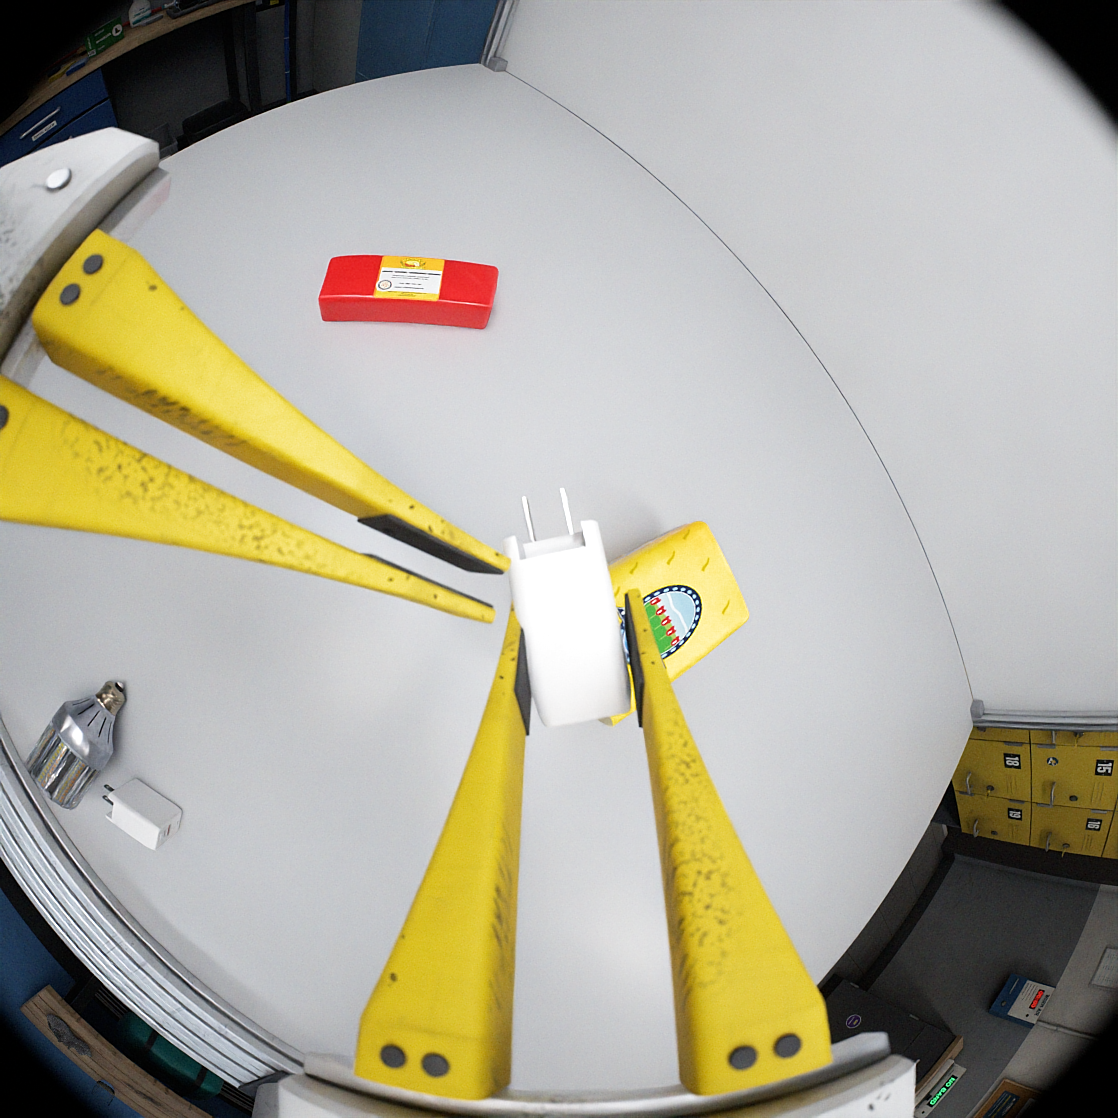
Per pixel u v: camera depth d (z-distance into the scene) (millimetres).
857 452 588
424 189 424
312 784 320
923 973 1210
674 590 334
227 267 339
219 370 62
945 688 618
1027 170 149
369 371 381
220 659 309
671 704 98
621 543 436
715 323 526
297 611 338
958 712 634
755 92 330
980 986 843
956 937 1244
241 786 298
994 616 547
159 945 219
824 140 328
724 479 488
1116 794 400
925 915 1548
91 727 218
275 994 256
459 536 107
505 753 92
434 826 347
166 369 54
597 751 401
